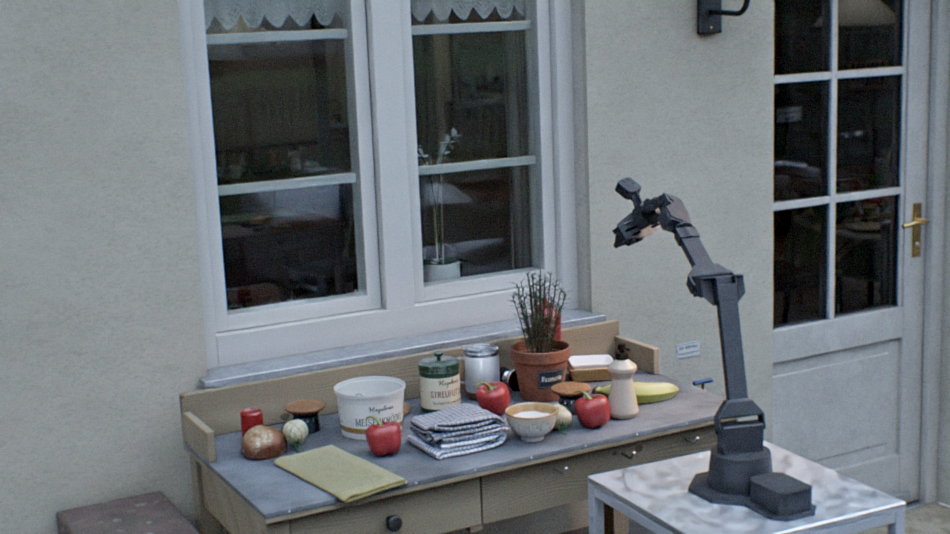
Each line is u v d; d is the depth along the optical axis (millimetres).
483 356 3264
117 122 2998
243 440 2926
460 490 2852
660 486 2799
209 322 3245
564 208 3692
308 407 3068
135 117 3015
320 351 3394
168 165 3068
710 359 3935
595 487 2858
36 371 2994
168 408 3155
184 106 3065
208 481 3006
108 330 3058
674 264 3818
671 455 3119
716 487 2738
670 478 2844
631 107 3665
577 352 3556
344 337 3426
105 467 3103
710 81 3782
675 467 2911
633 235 3111
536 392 3245
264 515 2596
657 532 2643
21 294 2953
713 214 3859
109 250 3032
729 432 2724
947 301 4668
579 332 3549
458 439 2882
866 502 2666
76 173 2971
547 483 2959
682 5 3696
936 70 4505
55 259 2977
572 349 3546
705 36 3750
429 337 3497
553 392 3147
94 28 2943
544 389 3241
